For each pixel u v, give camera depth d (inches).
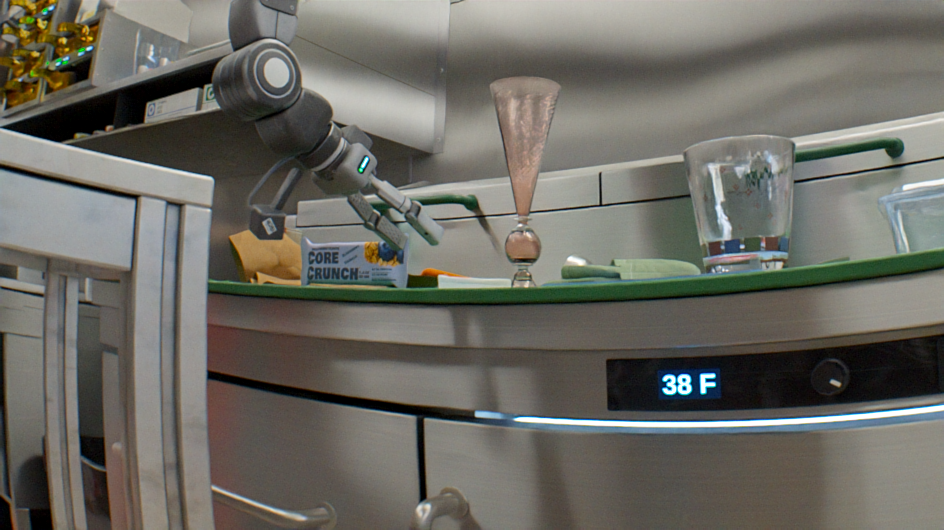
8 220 10.17
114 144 64.68
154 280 11.96
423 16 68.73
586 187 38.97
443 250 41.52
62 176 11.21
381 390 23.83
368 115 59.44
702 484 18.29
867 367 17.59
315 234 46.27
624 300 20.75
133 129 58.99
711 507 17.93
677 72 58.43
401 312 23.77
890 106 50.28
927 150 32.01
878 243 31.63
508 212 40.49
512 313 22.02
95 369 42.26
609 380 20.49
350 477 23.30
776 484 17.46
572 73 62.55
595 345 20.55
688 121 56.69
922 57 50.33
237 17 22.59
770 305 18.85
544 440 20.70
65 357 24.69
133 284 11.65
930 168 31.68
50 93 68.85
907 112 49.60
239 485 25.39
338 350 25.19
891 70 51.06
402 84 64.16
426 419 22.64
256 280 33.57
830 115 52.03
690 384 19.45
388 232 26.40
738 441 18.36
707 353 19.72
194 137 61.13
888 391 17.11
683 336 19.57
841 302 18.06
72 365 24.80
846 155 33.65
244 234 34.86
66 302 25.64
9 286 40.44
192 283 12.52
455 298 22.78
